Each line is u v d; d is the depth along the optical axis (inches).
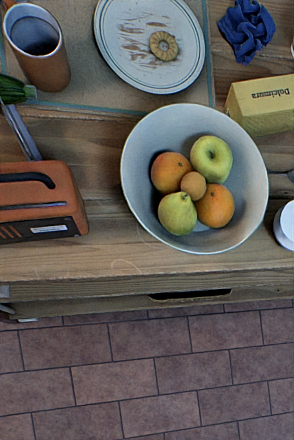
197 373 68.81
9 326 60.49
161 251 31.95
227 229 32.11
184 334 67.92
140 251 31.50
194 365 68.62
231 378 70.59
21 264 29.21
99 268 30.71
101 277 30.92
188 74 31.27
